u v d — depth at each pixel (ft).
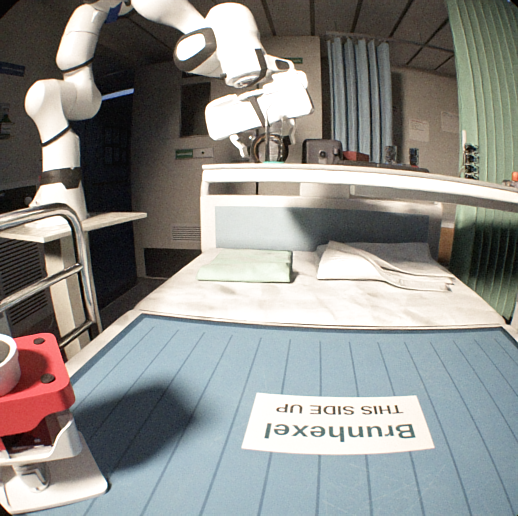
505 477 0.619
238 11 1.494
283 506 0.713
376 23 5.596
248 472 0.850
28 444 0.554
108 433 0.950
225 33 1.543
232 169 1.569
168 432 1.008
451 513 0.569
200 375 1.385
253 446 0.969
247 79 1.702
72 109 2.119
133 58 7.106
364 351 1.580
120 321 1.896
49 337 0.795
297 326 1.883
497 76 2.818
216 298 2.338
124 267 10.655
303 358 1.540
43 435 0.614
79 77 2.069
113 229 15.874
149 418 1.070
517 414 0.899
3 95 3.305
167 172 8.511
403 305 2.178
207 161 8.288
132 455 0.868
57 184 2.163
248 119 1.794
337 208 3.721
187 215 8.751
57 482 0.645
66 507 0.571
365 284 2.625
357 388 1.280
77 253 1.716
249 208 3.863
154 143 8.340
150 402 1.166
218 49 1.623
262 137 1.781
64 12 3.904
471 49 2.921
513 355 1.338
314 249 3.881
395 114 8.681
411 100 8.467
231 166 1.554
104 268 10.502
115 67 8.224
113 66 8.090
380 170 1.456
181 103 7.942
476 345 1.514
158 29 6.034
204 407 1.168
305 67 7.108
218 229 3.984
